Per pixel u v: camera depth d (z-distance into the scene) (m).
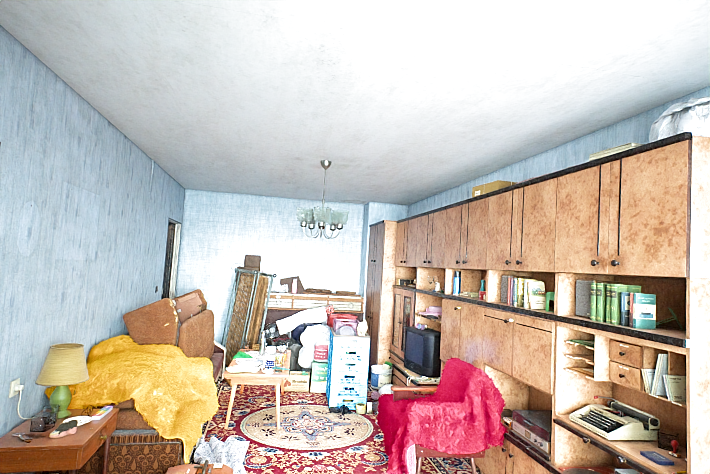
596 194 2.555
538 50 2.142
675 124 2.263
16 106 2.418
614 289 2.446
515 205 3.374
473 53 2.202
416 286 5.484
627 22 1.884
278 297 6.784
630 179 2.328
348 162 4.643
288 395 5.423
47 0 1.997
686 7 1.771
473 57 2.242
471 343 3.909
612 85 2.480
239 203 7.294
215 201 7.224
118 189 4.062
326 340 5.741
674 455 2.254
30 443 2.357
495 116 3.049
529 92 2.626
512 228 3.391
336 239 7.568
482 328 3.735
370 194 6.585
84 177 3.321
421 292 5.188
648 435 2.439
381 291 6.339
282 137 3.869
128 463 2.988
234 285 6.785
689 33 1.947
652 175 2.199
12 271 2.491
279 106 3.107
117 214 4.083
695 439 1.953
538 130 3.289
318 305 7.007
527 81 2.482
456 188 5.545
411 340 5.127
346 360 5.032
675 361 2.257
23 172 2.524
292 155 4.492
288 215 7.435
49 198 2.831
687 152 2.030
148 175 4.997
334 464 3.637
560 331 2.836
